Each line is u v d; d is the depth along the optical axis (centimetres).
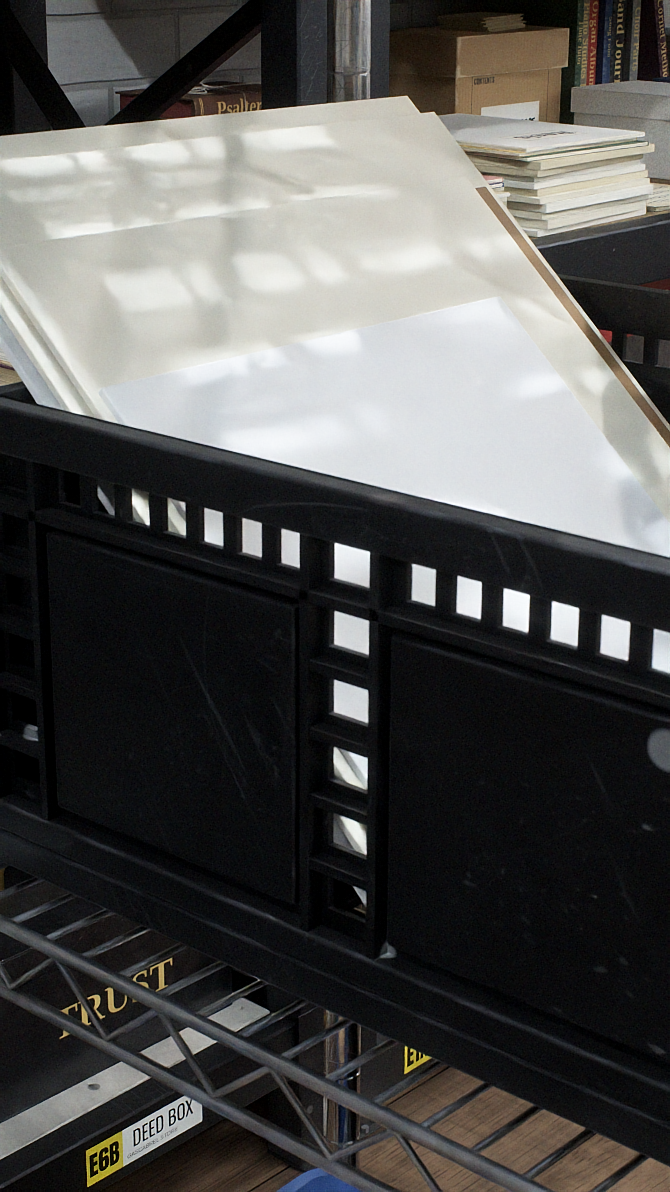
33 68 236.4
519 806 68.7
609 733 65.5
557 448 96.0
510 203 252.0
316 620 73.4
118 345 84.9
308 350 90.5
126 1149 224.4
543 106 305.6
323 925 77.5
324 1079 74.4
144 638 79.3
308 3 205.7
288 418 87.2
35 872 87.2
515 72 299.0
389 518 69.1
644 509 96.9
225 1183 245.8
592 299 106.7
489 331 98.6
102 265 87.2
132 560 78.7
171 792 80.4
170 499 81.2
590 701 65.7
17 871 236.3
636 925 66.6
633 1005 67.5
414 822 72.1
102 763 82.8
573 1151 252.3
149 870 82.1
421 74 292.8
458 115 280.4
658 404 105.6
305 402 88.4
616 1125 69.0
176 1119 229.6
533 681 67.0
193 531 77.0
